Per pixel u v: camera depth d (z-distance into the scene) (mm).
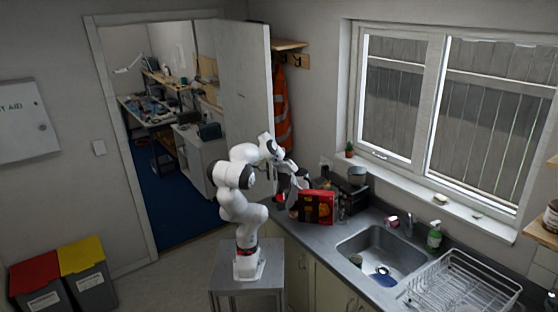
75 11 2136
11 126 2028
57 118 2281
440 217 1868
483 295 1605
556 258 1439
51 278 2270
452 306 1554
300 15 2310
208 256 3155
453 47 3143
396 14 1720
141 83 5513
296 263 2169
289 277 2318
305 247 1950
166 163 4483
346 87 2266
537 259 1503
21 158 2114
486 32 1500
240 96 2583
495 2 1350
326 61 2236
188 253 3198
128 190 2747
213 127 3734
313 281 2037
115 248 2856
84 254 2471
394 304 1563
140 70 5379
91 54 2268
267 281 1770
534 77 2696
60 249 2526
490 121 3071
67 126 2333
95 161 2520
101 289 2520
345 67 2195
